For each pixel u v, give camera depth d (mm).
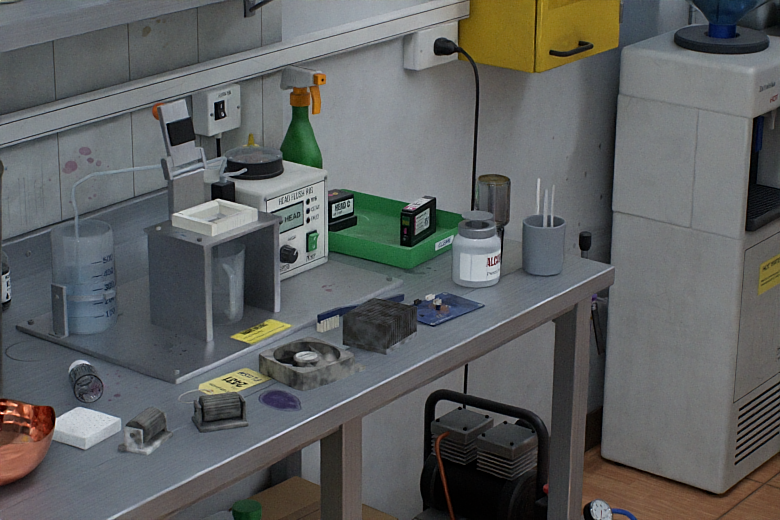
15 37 2318
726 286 3834
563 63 3450
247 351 2439
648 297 3960
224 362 2406
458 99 3529
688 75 3760
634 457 4092
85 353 2437
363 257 2791
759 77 3694
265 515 3112
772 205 3894
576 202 3961
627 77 3850
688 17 4185
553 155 3846
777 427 4138
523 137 3740
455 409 3398
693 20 4182
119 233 2844
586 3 3470
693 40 3807
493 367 3834
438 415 3707
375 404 2354
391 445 3596
